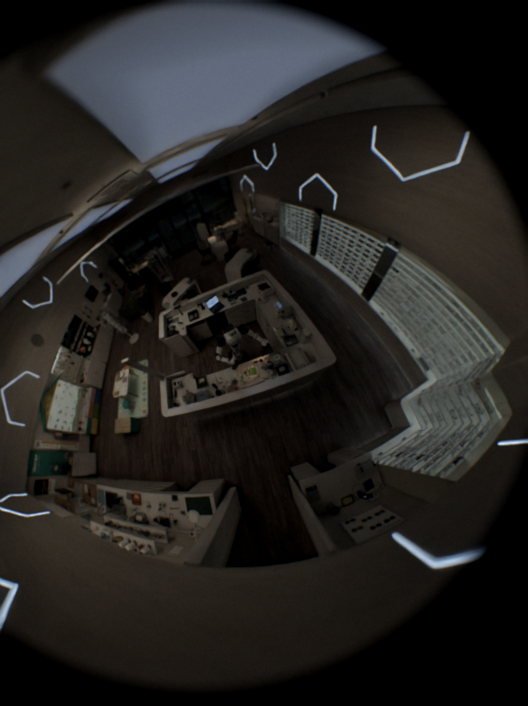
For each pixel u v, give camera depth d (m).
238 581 0.387
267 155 2.674
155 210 6.446
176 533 1.372
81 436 3.656
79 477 2.799
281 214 4.016
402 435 1.118
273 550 1.313
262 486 2.053
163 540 1.173
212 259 6.487
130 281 7.582
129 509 1.815
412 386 1.513
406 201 0.723
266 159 2.828
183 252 8.221
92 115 0.228
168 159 1.700
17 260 1.103
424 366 1.277
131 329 6.013
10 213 0.469
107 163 0.873
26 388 2.449
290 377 1.934
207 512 1.523
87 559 0.504
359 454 1.248
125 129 0.457
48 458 2.446
